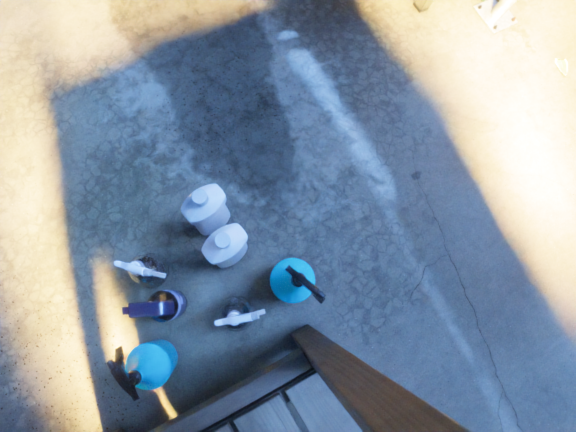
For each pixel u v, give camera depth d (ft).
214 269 2.854
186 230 2.893
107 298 2.704
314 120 3.234
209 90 3.180
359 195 3.129
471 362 2.928
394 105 3.372
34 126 2.923
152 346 2.341
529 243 3.240
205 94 3.167
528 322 3.068
